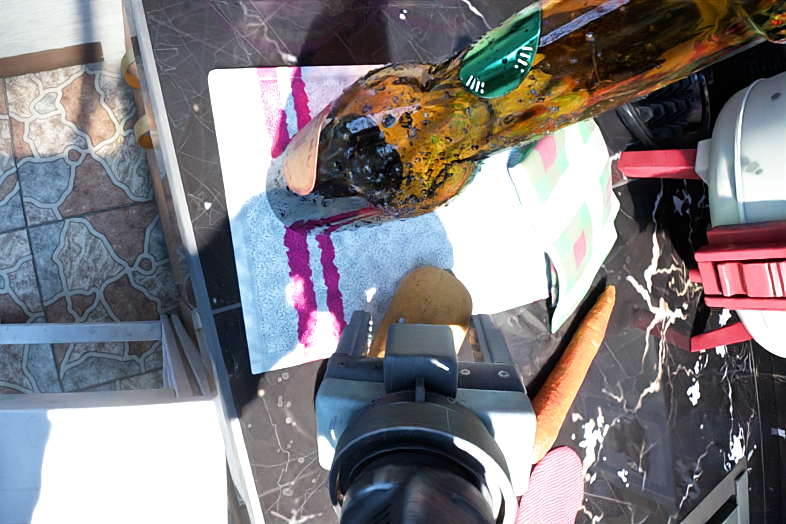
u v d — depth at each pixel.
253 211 0.246
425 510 0.087
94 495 0.308
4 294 0.903
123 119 1.013
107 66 1.021
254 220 0.245
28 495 0.297
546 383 0.271
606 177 0.281
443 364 0.131
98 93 1.008
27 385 0.888
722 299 0.226
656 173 0.303
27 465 0.301
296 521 0.230
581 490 0.274
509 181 0.250
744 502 0.319
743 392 0.341
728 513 0.313
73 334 0.796
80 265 0.948
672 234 0.336
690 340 0.325
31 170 0.951
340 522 0.109
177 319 0.865
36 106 0.972
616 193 0.323
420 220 0.269
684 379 0.318
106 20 0.853
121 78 1.024
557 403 0.254
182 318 0.980
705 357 0.329
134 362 0.944
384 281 0.258
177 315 0.945
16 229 0.929
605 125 0.330
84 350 0.924
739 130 0.237
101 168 0.986
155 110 0.249
